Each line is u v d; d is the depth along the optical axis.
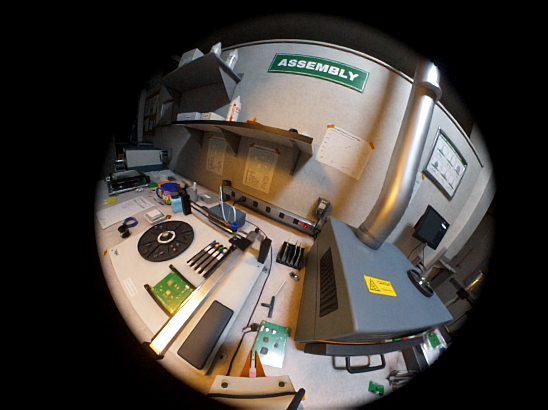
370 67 0.236
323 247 0.327
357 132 0.417
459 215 0.360
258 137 0.468
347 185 0.536
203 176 0.706
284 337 0.177
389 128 0.362
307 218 0.661
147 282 0.118
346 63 0.258
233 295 0.228
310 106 0.410
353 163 0.484
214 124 0.321
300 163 0.543
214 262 0.271
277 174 0.591
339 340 0.105
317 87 0.357
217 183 0.701
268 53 0.279
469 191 0.276
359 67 0.253
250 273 0.312
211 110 0.479
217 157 0.616
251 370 0.096
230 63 0.263
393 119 0.335
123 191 0.228
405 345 0.094
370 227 0.283
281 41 0.227
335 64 0.272
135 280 0.096
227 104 0.454
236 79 0.360
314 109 0.413
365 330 0.077
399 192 0.218
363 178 0.501
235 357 0.109
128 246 0.130
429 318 0.080
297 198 0.624
